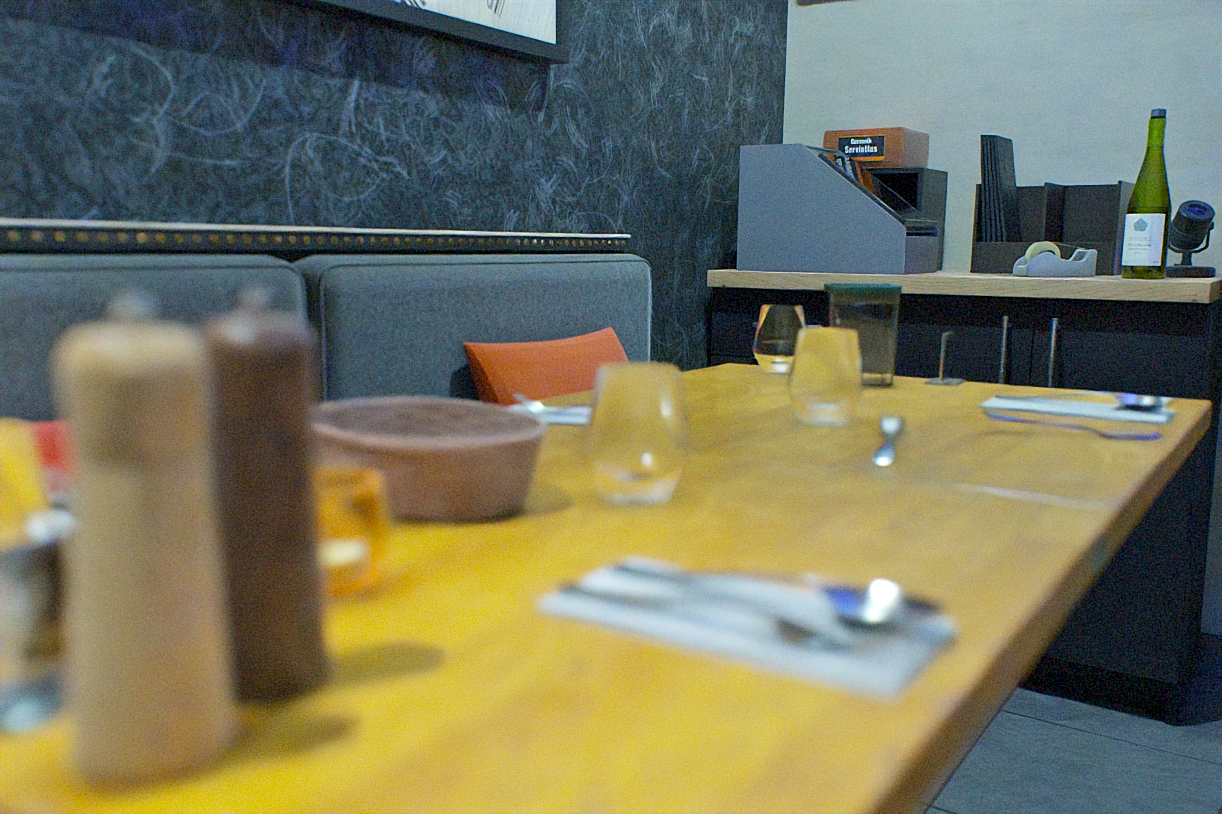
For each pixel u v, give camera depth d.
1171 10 2.426
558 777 0.419
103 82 1.338
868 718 0.473
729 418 1.249
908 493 0.891
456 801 0.401
